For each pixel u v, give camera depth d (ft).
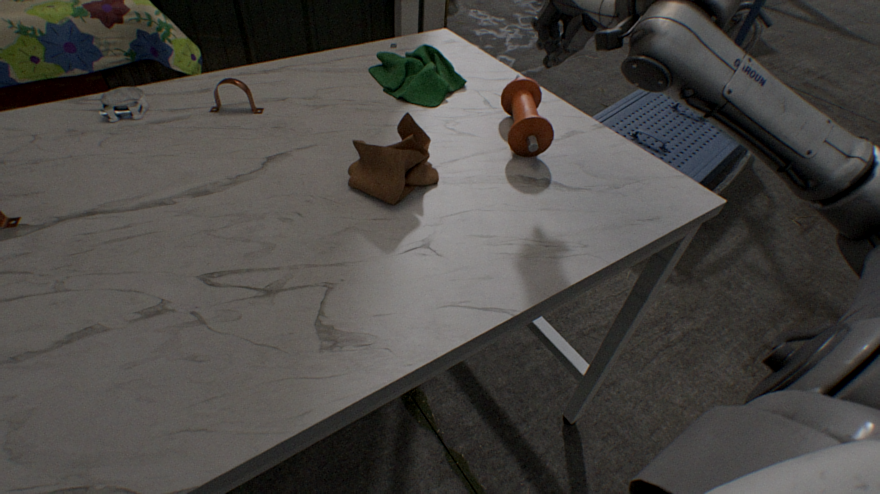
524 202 2.201
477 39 10.017
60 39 2.665
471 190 2.243
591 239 2.045
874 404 0.609
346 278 1.807
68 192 2.068
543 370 4.401
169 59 2.945
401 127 2.199
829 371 0.664
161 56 2.964
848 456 0.411
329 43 5.835
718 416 0.655
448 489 3.614
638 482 0.744
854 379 0.641
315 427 1.415
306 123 2.584
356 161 2.209
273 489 3.543
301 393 1.463
